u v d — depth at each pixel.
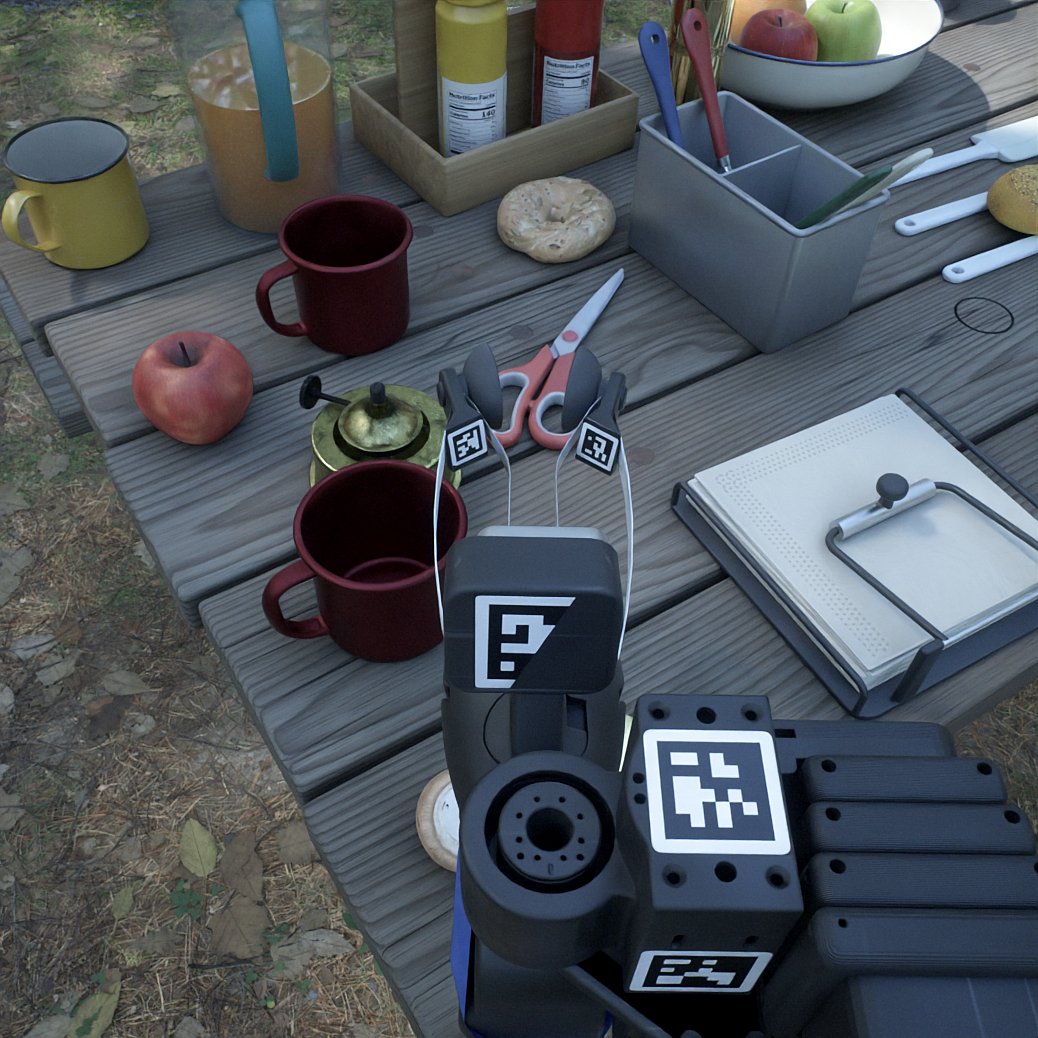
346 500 0.582
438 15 0.783
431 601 0.552
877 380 0.746
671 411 0.720
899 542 0.617
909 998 0.215
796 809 0.255
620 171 0.911
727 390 0.735
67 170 0.821
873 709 0.569
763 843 0.229
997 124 0.979
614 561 0.318
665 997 0.265
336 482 0.568
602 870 0.268
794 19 0.960
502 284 0.805
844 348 0.767
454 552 0.318
